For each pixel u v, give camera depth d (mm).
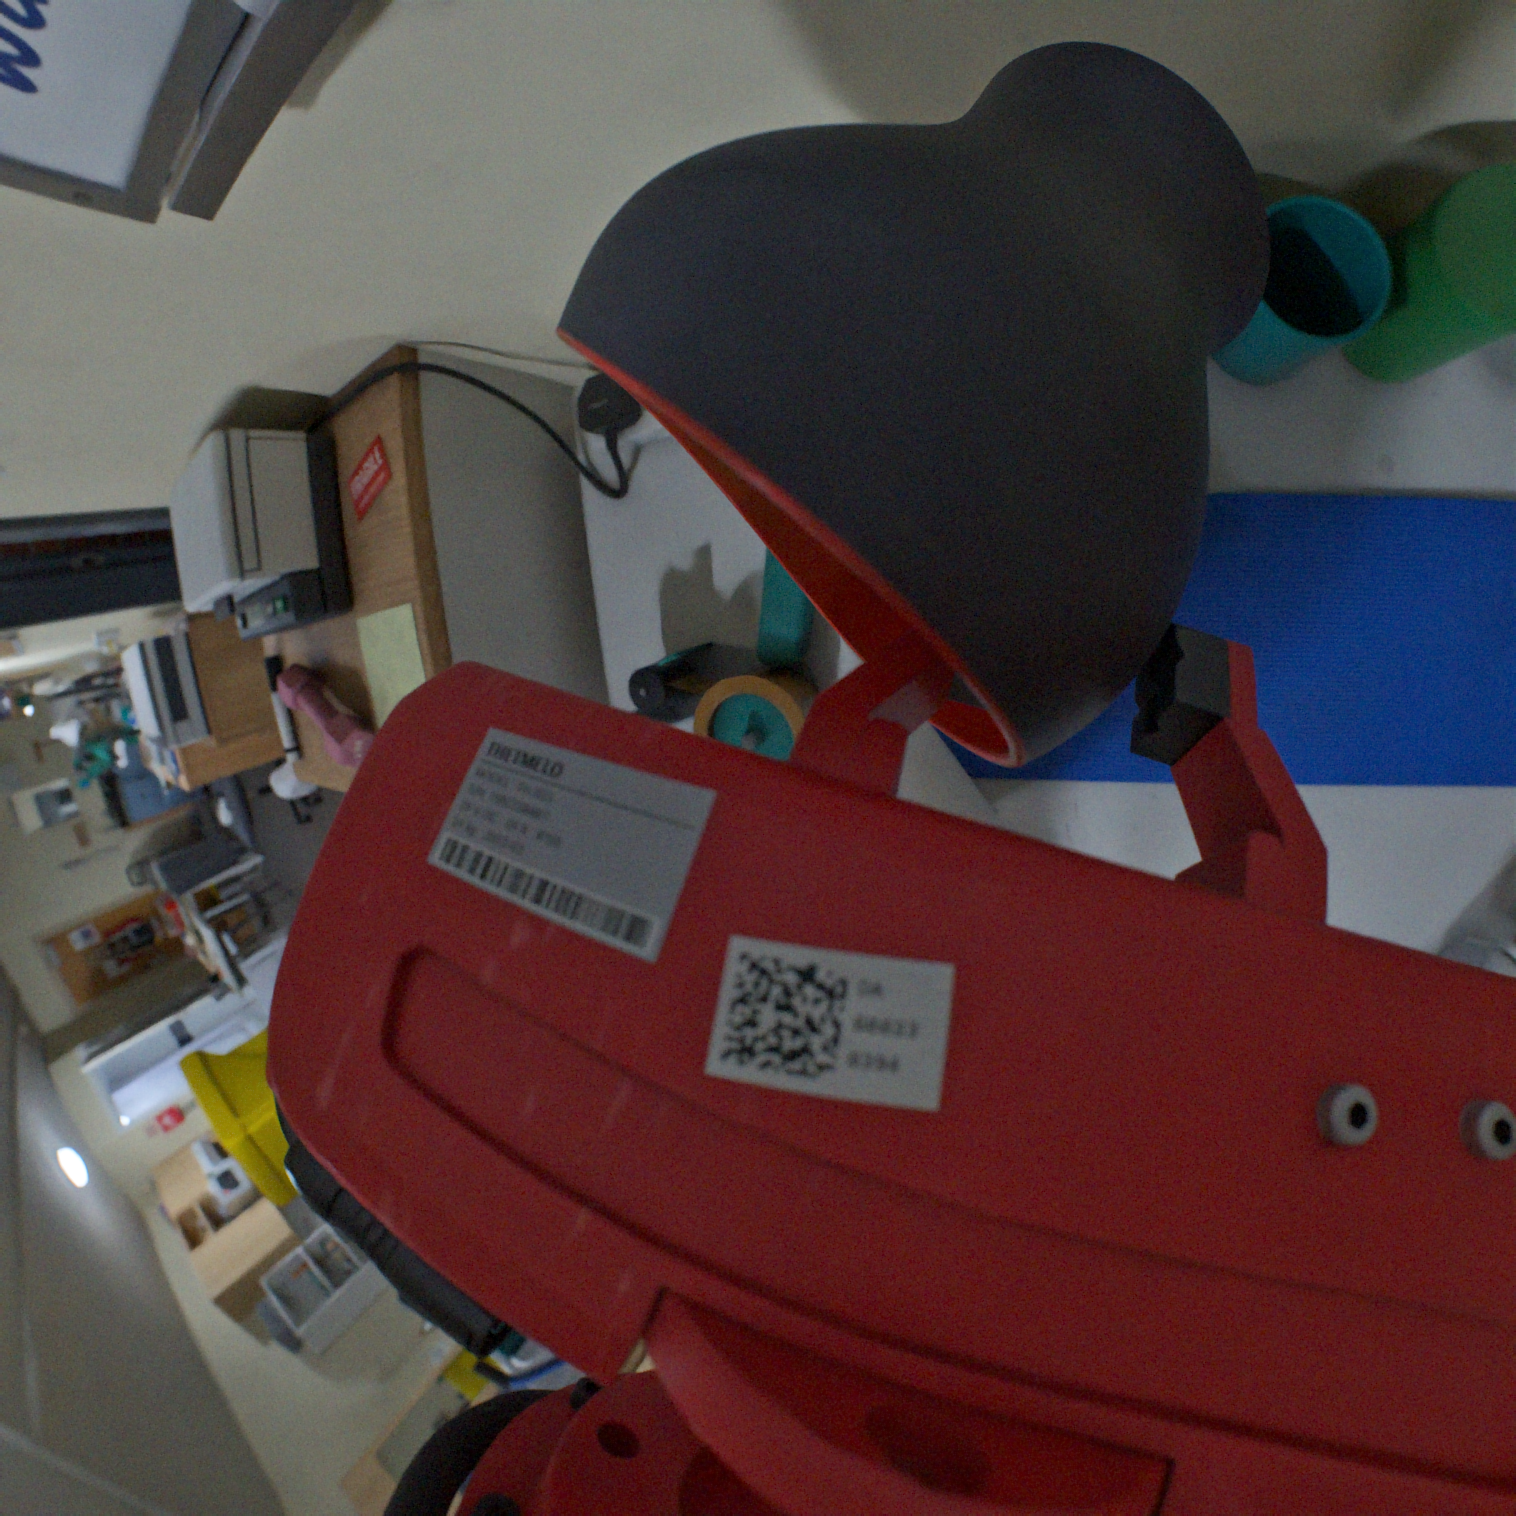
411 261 258
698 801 64
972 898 55
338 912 64
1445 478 221
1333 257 184
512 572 490
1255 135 167
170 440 361
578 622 574
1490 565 216
